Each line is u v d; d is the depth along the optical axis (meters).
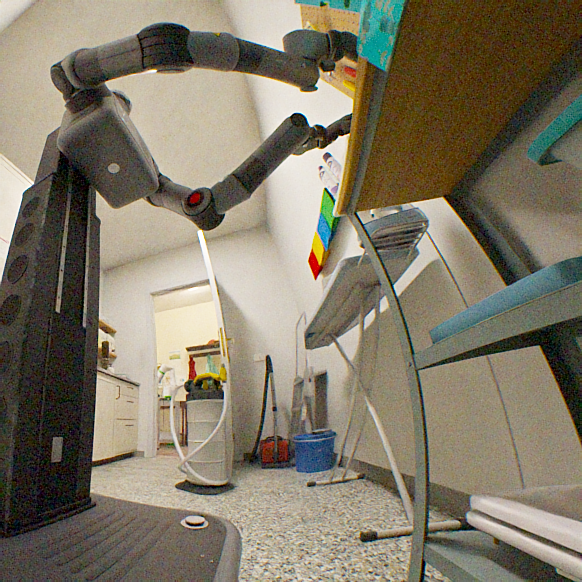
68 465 0.389
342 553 0.221
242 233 2.518
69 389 0.424
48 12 0.746
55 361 0.408
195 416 1.317
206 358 4.013
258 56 0.162
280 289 2.078
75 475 0.398
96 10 0.719
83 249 0.542
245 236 2.484
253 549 0.435
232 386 2.196
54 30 0.886
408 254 0.258
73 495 0.384
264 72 0.188
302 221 1.253
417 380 0.159
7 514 0.279
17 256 0.457
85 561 0.212
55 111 1.564
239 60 0.180
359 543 0.212
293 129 0.269
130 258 3.480
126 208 2.585
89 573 0.189
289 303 1.981
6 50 1.025
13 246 0.488
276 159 0.332
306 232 1.244
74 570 0.193
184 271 2.946
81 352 0.470
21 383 0.343
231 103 1.181
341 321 0.752
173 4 0.575
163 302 4.655
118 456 2.401
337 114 0.363
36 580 0.171
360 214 0.527
